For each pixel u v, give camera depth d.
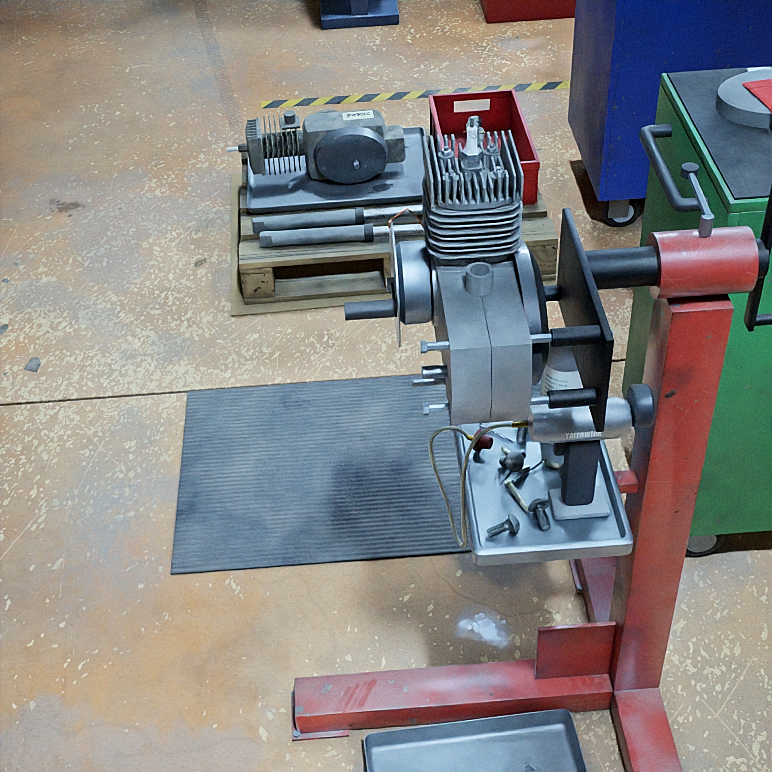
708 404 1.577
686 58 2.809
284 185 3.153
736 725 2.020
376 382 2.729
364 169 3.083
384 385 2.720
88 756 2.024
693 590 2.243
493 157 1.371
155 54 4.100
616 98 2.867
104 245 3.212
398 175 3.169
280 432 2.613
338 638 2.191
